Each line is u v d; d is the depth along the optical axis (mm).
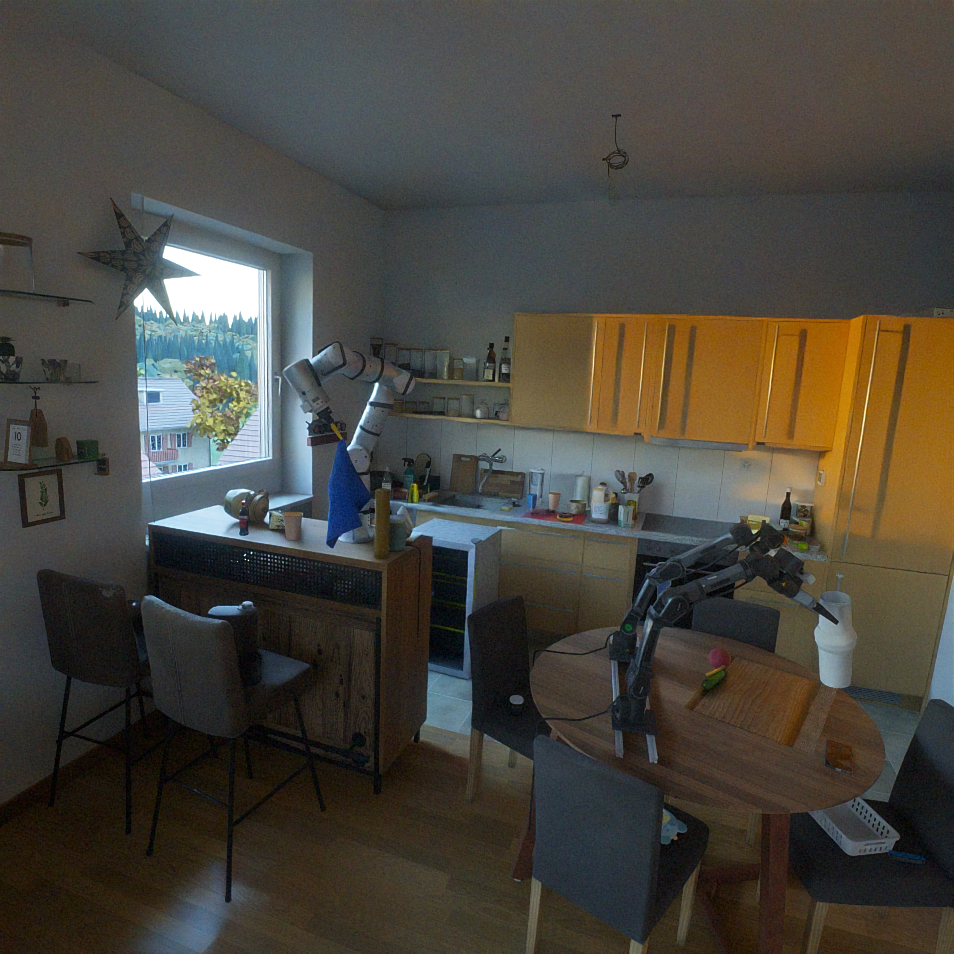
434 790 2635
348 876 2154
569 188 3862
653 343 3795
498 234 4364
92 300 2446
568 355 3984
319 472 4168
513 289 4389
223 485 3638
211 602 2739
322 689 2601
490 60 2303
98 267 2454
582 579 3925
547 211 4225
